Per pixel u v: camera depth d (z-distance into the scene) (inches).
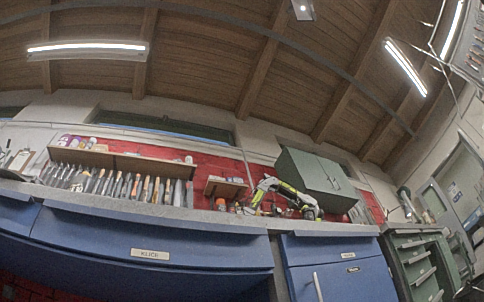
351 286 19.11
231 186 56.19
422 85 62.70
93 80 81.11
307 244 22.00
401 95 82.68
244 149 76.20
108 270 16.52
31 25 46.96
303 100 98.05
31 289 27.16
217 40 74.27
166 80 87.71
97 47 57.35
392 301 18.47
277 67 84.31
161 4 51.28
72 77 76.87
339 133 114.64
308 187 58.66
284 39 63.58
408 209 65.30
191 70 84.96
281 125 110.84
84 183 25.74
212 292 23.29
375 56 70.88
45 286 28.93
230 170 70.23
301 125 110.75
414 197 108.95
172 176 58.47
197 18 65.63
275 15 60.72
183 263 16.77
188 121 91.69
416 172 108.14
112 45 57.06
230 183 55.51
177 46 75.21
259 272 18.75
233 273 18.02
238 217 21.16
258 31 61.66
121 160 52.41
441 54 40.93
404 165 121.36
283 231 22.09
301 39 71.98
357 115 103.03
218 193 58.08
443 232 50.24
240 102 94.50
